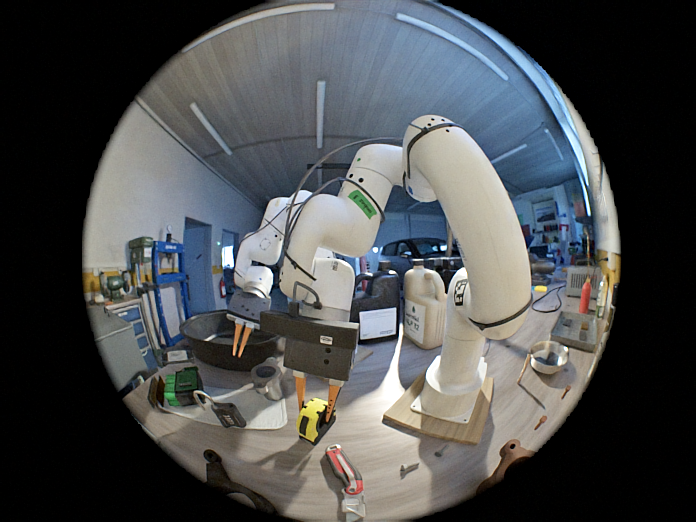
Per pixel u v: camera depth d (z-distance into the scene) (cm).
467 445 9.4
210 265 293.9
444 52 57.2
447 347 22.1
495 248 10.5
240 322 32.6
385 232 816.5
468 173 10.9
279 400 26.3
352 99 165.8
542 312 40.7
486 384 21.8
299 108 173.4
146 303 97.3
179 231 185.6
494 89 78.7
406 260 363.2
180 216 184.4
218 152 218.6
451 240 76.4
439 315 46.8
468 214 11.5
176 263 178.6
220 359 31.4
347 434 18.5
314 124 217.1
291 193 520.9
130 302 49.7
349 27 44.0
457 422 15.1
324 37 56.6
